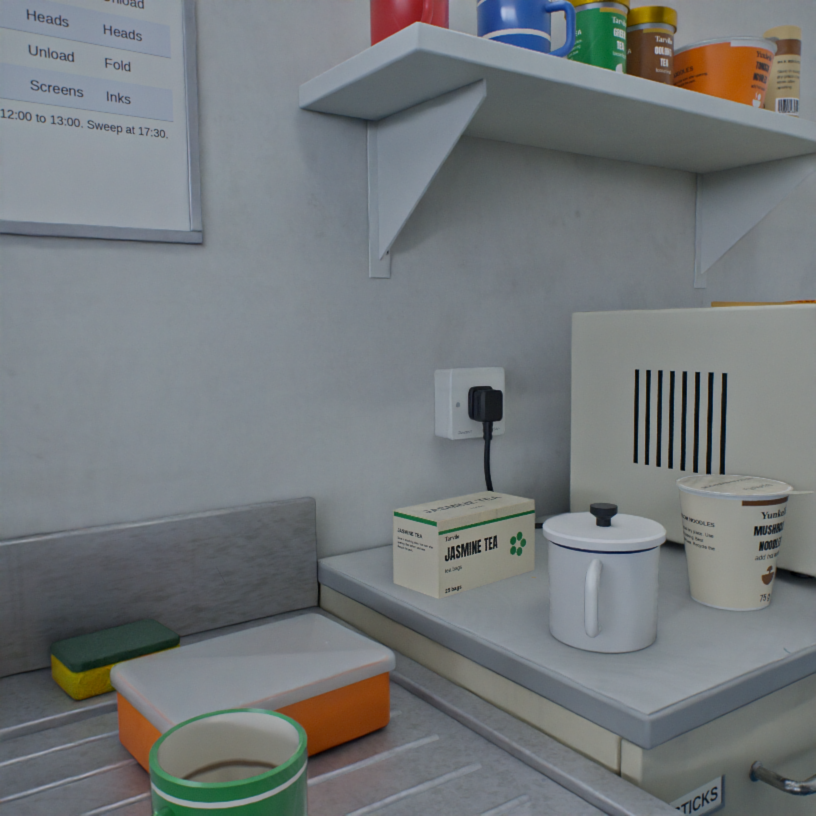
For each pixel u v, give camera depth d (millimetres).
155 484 810
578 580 627
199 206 807
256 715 456
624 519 676
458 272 1008
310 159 881
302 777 413
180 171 797
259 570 847
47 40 721
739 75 1038
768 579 715
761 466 806
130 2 759
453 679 704
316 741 585
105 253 767
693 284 1274
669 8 989
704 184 1259
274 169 858
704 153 1114
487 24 851
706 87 1052
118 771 574
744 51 1031
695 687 566
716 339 838
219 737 456
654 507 917
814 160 1117
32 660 726
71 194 742
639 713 532
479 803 530
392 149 899
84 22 738
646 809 508
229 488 856
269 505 849
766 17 1331
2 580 707
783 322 778
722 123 950
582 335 989
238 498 862
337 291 912
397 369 966
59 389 752
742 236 1213
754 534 699
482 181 1019
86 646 699
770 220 1380
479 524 788
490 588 787
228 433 850
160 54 778
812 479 764
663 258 1228
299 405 895
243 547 835
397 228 901
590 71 806
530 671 614
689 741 570
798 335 766
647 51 993
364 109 873
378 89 801
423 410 993
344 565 870
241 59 829
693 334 861
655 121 938
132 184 772
